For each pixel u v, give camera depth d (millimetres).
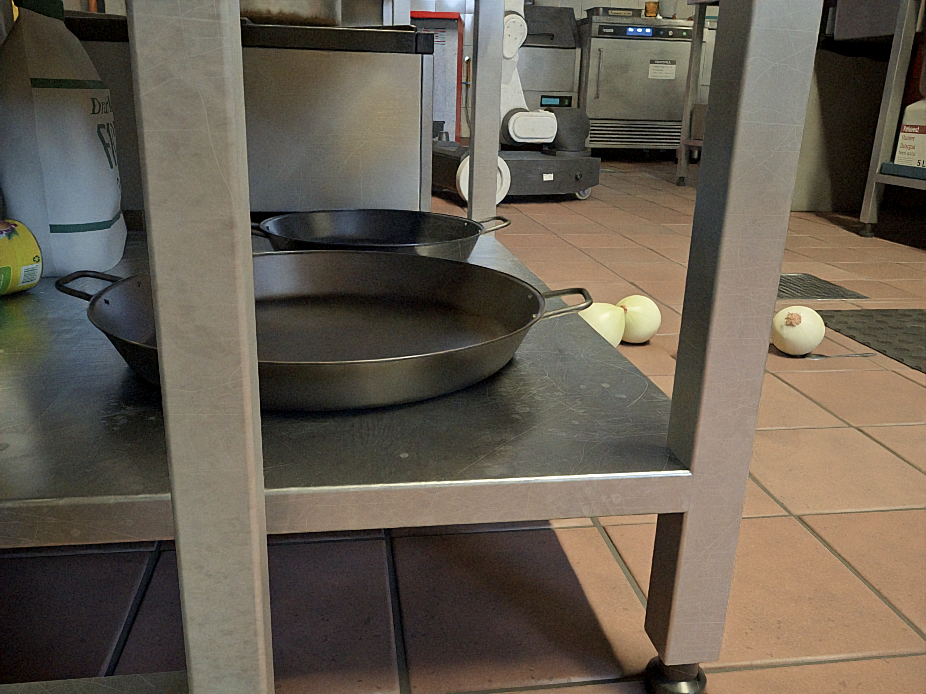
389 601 641
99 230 911
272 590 649
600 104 4882
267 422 530
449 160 2955
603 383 622
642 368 1215
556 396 592
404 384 545
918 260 2151
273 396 531
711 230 446
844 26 2711
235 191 249
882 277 1922
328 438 508
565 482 468
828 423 1026
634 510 481
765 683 562
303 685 547
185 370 264
